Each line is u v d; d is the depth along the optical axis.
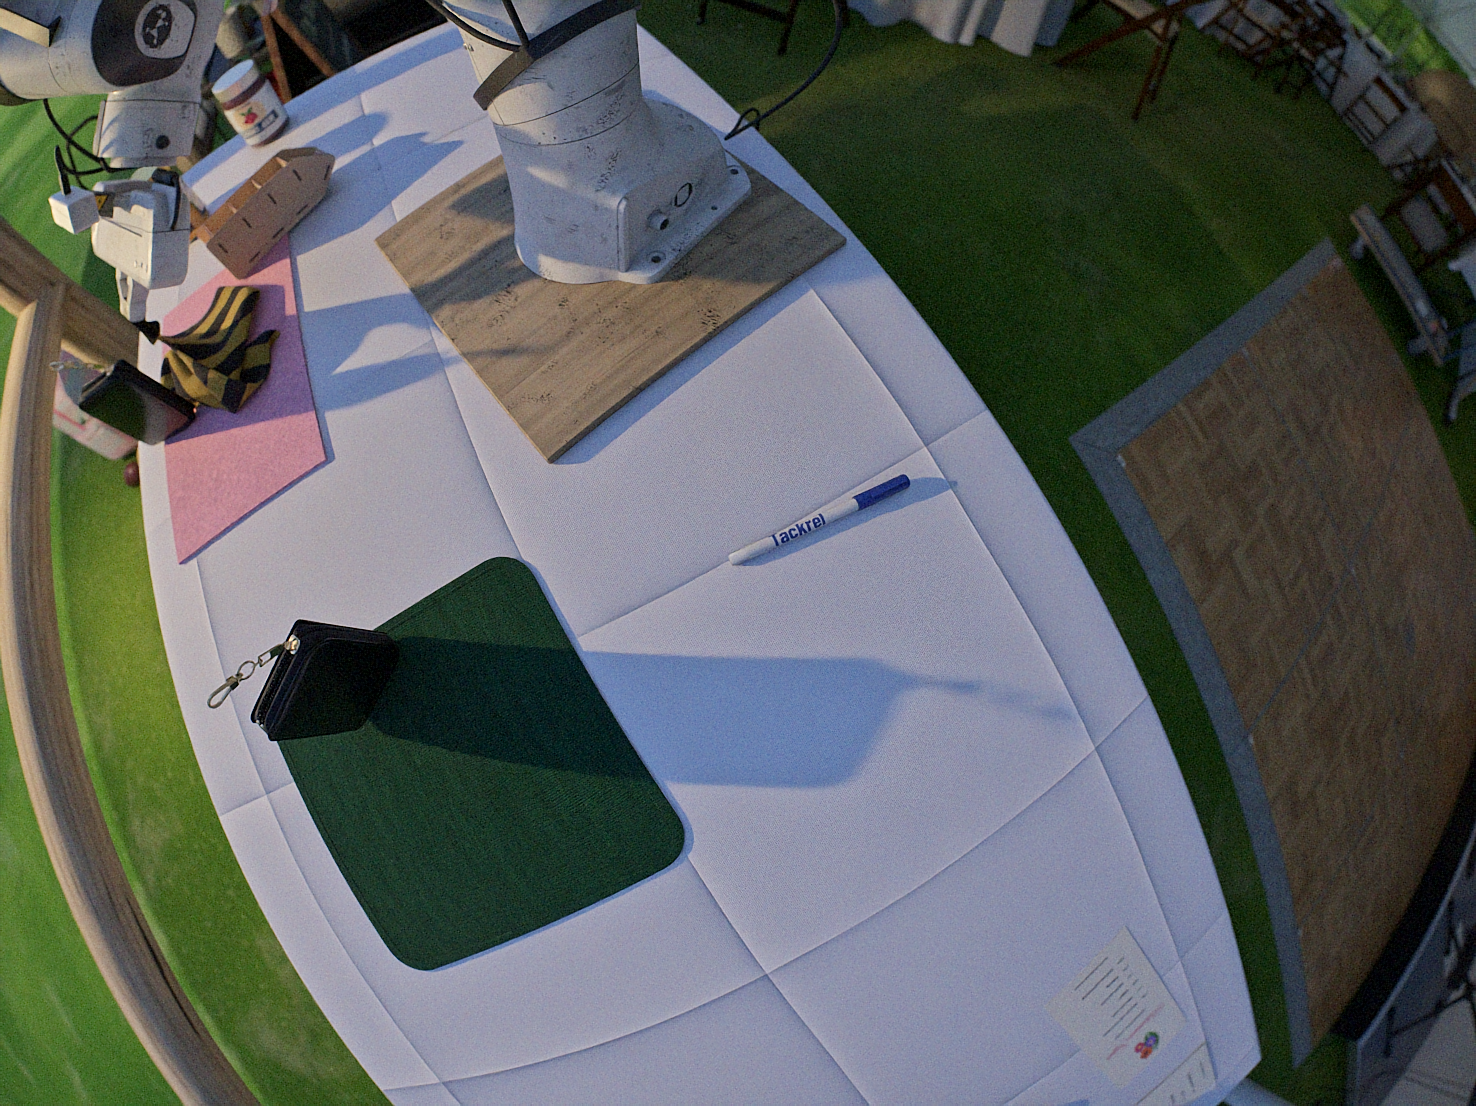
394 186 0.497
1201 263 1.498
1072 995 0.310
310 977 0.292
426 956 0.310
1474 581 1.216
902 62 1.673
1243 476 1.257
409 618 0.381
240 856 0.317
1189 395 1.316
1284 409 1.340
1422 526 1.269
